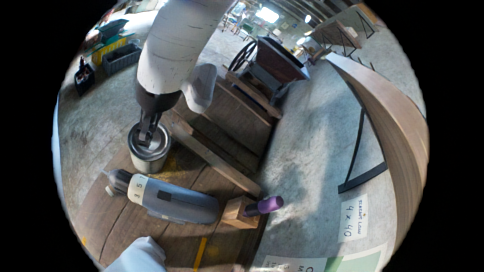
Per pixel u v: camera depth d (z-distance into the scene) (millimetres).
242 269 312
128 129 1069
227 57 2913
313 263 192
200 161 499
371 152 245
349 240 166
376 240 107
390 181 153
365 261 92
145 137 174
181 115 639
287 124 887
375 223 137
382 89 52
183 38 91
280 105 1361
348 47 660
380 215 137
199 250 333
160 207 181
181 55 109
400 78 165
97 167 730
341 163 330
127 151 358
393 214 104
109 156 851
